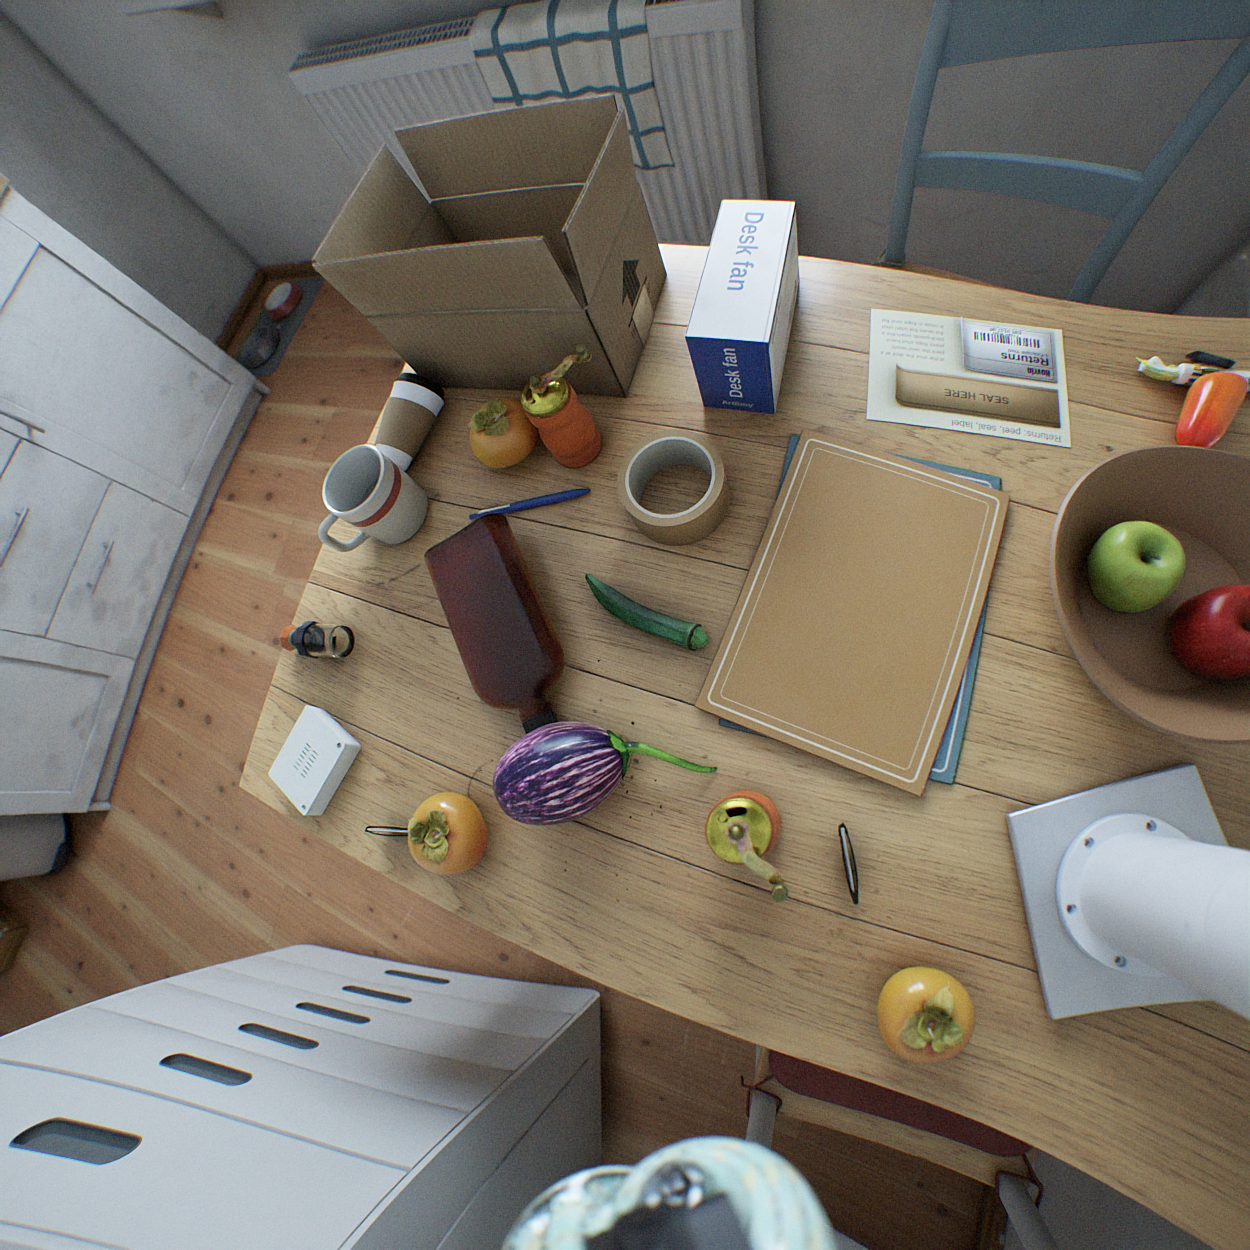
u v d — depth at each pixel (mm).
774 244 516
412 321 588
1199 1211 363
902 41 855
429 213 631
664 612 581
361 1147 562
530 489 653
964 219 1118
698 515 543
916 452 551
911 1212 940
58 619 1445
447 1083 732
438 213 644
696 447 565
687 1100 1099
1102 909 371
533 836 564
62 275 1256
